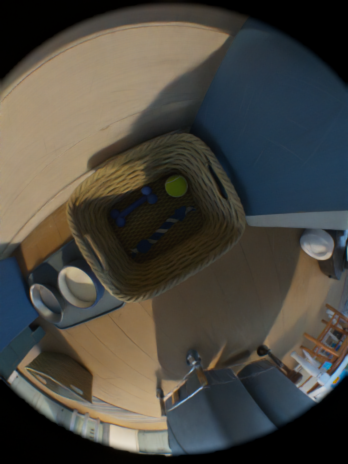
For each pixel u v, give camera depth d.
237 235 0.270
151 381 0.456
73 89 0.091
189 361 0.406
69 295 0.367
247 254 0.483
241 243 0.477
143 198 0.391
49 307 0.374
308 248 0.498
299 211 0.167
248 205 0.298
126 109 0.197
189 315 0.462
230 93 0.150
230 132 0.220
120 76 0.113
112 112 0.187
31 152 0.137
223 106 0.186
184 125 0.354
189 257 0.318
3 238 0.238
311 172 0.116
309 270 0.563
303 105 0.066
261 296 0.506
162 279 0.285
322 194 0.112
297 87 0.053
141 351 0.443
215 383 0.261
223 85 0.146
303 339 0.656
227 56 0.085
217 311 0.477
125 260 0.376
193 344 0.472
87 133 0.202
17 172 0.141
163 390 0.470
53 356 0.334
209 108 0.219
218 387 0.258
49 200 0.316
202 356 0.483
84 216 0.283
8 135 0.066
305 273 0.556
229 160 0.276
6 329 0.128
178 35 0.053
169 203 0.428
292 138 0.116
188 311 0.460
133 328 0.436
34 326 0.362
